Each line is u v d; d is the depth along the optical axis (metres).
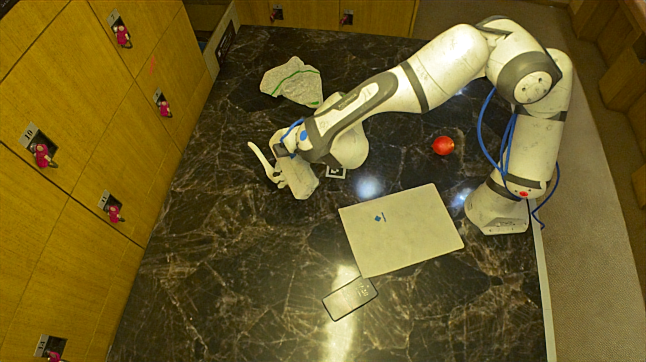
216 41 1.688
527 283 1.006
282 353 0.918
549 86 0.556
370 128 1.301
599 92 2.571
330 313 0.961
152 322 0.954
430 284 1.010
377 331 0.946
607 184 2.141
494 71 0.594
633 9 2.119
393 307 0.979
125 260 1.175
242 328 0.950
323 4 2.018
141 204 1.241
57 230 0.853
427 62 0.603
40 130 0.761
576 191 2.115
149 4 1.110
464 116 1.332
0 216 0.677
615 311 1.732
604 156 2.255
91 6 0.856
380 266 1.038
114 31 0.964
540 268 1.031
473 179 1.189
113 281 1.116
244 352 0.919
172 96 1.361
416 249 1.064
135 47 1.080
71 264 0.915
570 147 2.291
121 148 1.089
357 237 1.084
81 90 0.879
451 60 0.582
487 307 0.974
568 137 2.335
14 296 0.726
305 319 0.964
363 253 1.058
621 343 1.646
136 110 1.141
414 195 1.157
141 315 0.964
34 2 0.678
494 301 0.982
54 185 0.829
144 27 1.108
